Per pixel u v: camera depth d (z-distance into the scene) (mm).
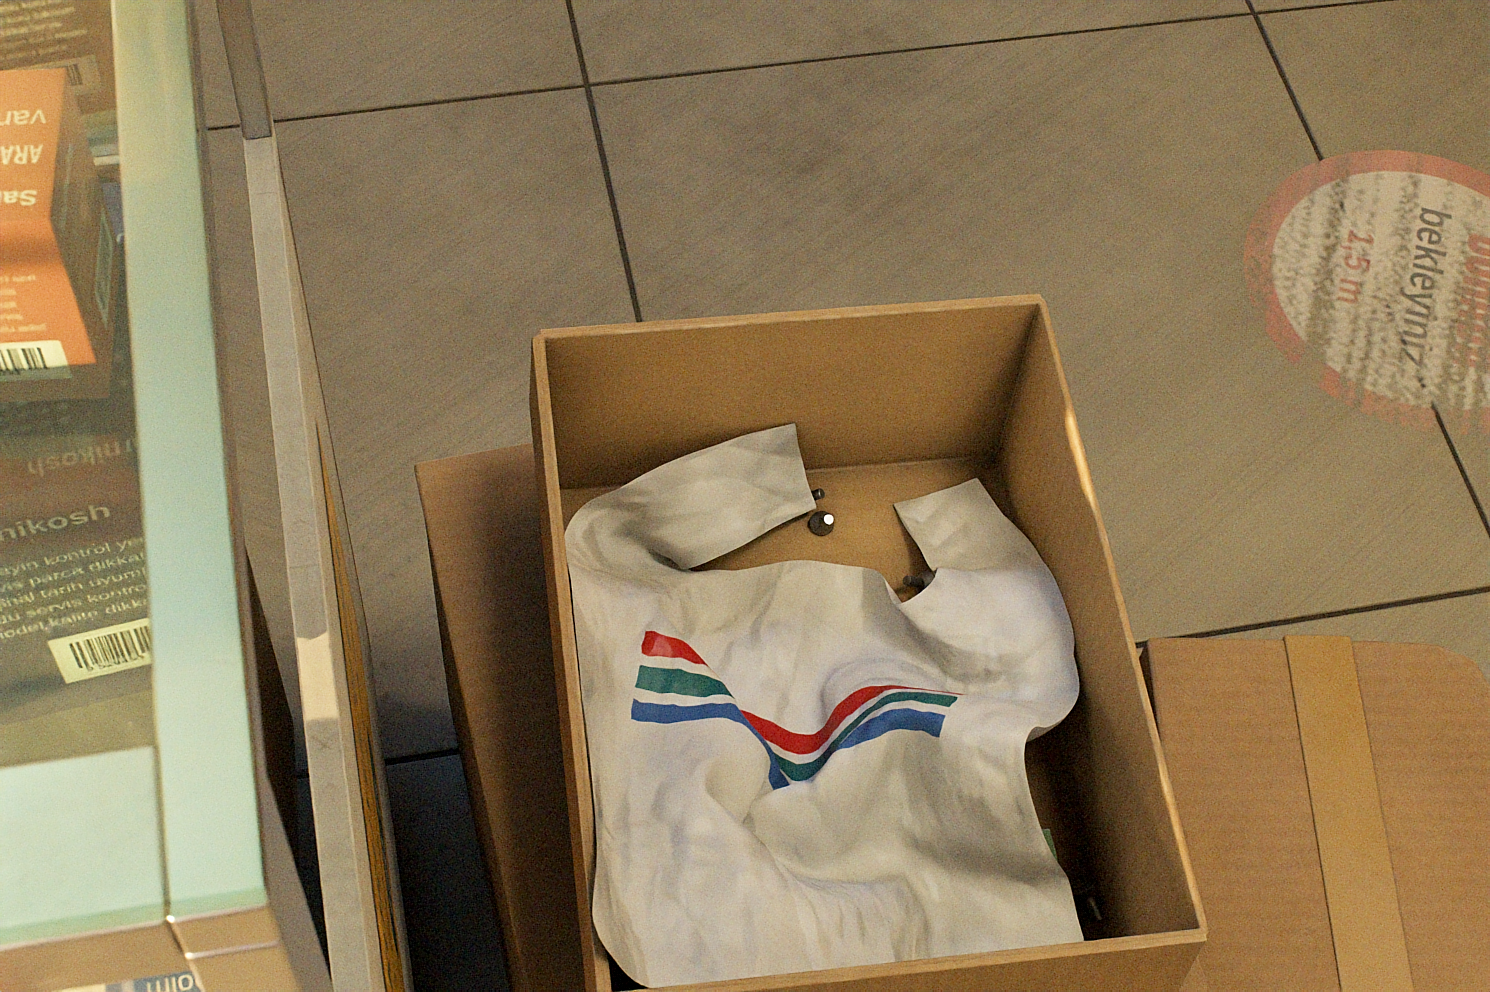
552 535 1044
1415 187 1802
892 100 1822
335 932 815
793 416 1199
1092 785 1111
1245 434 1653
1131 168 1795
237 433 685
